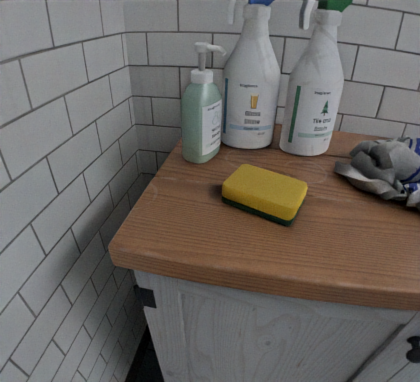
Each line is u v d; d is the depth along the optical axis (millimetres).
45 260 435
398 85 533
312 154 483
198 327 429
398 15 462
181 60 604
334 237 320
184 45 584
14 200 359
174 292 370
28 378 395
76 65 450
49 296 450
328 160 479
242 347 441
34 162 390
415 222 340
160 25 569
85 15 445
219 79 611
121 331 774
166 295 379
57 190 451
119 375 780
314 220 345
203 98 401
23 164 368
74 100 462
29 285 399
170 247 305
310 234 324
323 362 426
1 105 316
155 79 640
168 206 366
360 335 363
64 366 499
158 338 467
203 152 445
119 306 748
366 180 386
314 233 326
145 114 696
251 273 280
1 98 314
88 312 585
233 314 387
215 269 287
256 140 493
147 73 635
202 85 403
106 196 620
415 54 492
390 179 392
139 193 808
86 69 480
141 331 949
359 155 442
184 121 424
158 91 655
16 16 308
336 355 406
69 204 488
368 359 399
